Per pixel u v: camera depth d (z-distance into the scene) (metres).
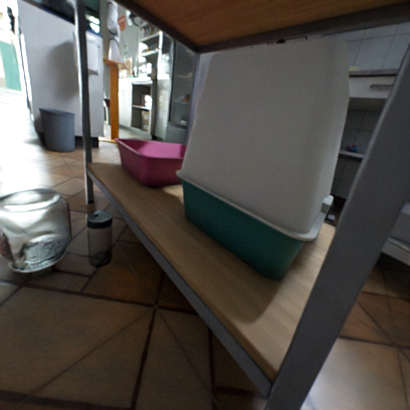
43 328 0.368
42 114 1.398
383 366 0.431
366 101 1.266
